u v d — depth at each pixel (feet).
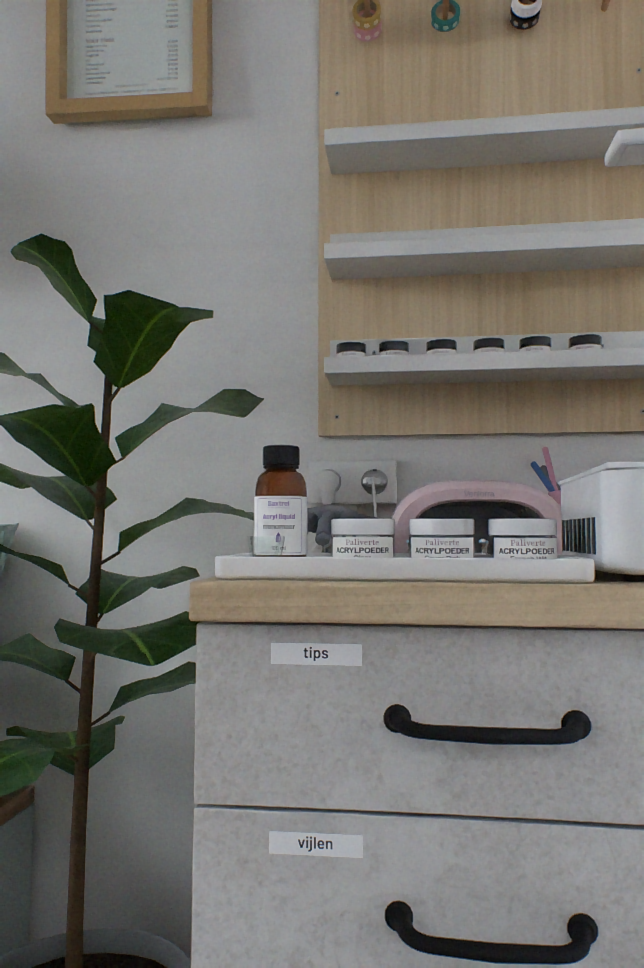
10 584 4.207
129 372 3.086
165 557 4.116
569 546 2.428
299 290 4.120
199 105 4.105
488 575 1.906
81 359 4.239
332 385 4.024
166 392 4.171
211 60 4.195
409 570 1.932
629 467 1.930
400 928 1.792
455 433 3.939
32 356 4.273
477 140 3.751
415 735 1.769
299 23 4.209
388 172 4.062
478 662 1.885
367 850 1.889
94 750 3.374
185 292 4.193
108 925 4.032
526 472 3.924
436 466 3.979
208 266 4.187
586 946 1.729
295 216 4.147
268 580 1.964
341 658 1.923
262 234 4.162
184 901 3.994
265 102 4.205
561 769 1.849
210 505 2.971
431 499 3.041
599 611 1.804
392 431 3.977
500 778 1.863
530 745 1.860
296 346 4.103
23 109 4.366
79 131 4.320
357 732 1.909
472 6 4.063
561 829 1.841
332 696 1.921
